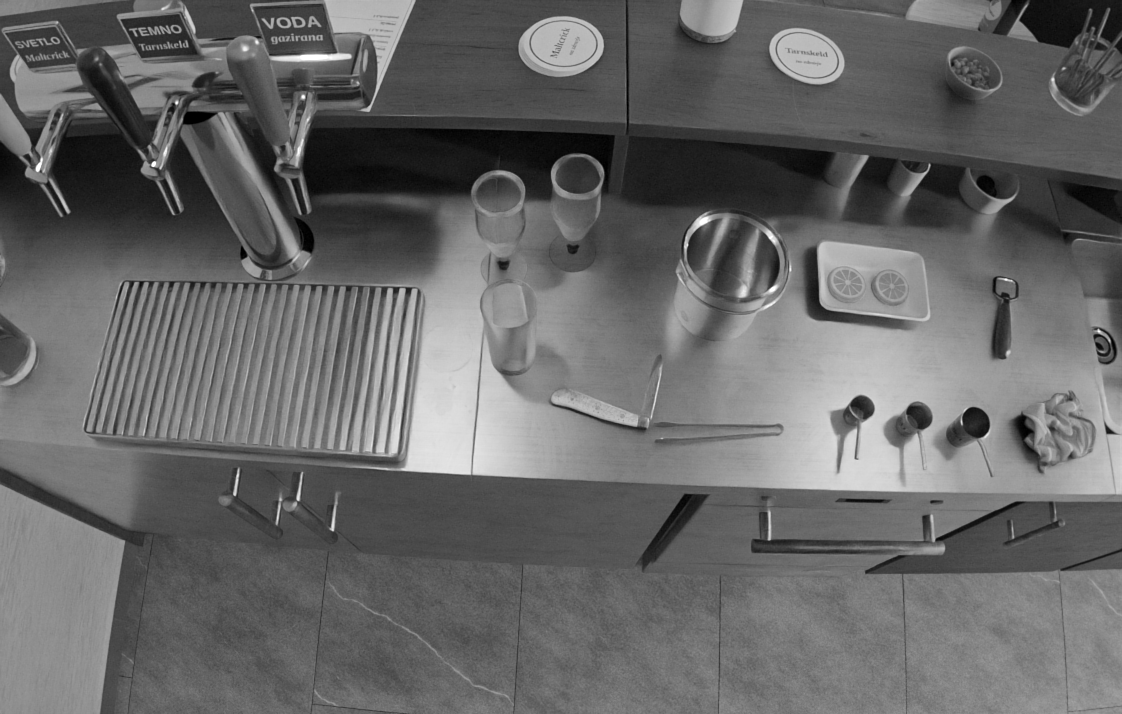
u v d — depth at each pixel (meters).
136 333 1.064
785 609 1.793
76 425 1.019
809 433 1.008
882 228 1.123
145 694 1.720
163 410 1.021
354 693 1.731
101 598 1.686
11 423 1.020
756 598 1.804
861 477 0.985
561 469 0.994
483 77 0.964
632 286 1.087
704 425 1.006
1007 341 1.029
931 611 1.780
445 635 1.781
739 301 0.926
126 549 1.792
